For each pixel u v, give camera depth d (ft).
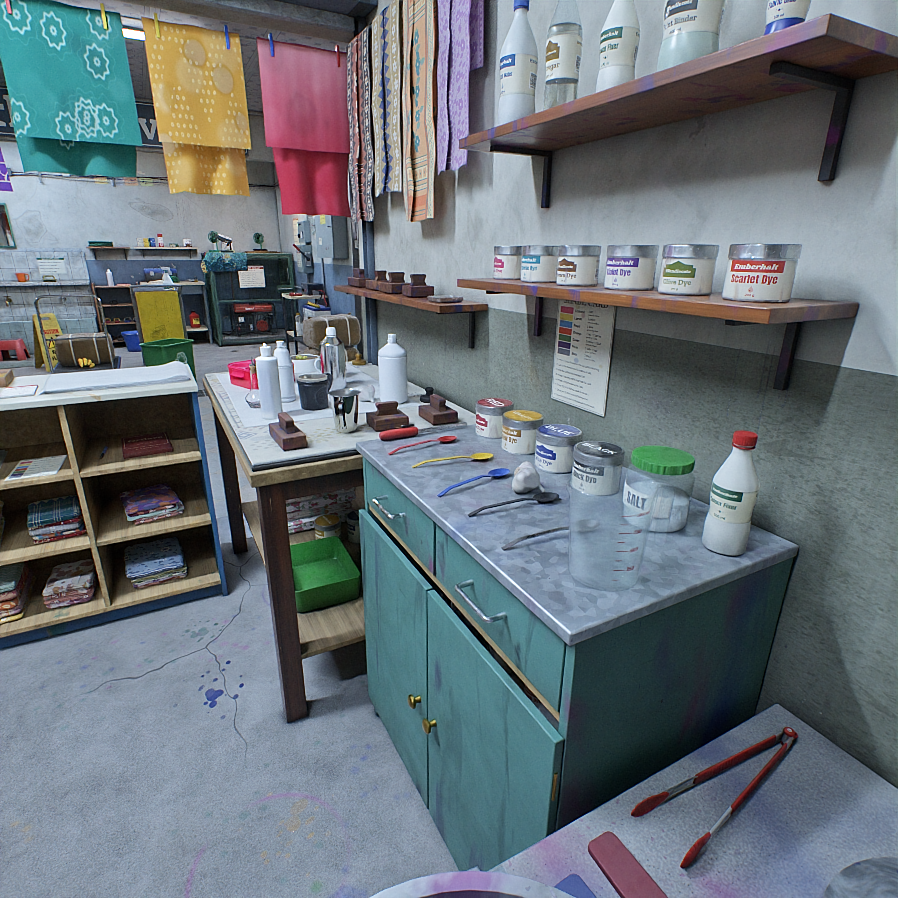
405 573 3.814
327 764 4.845
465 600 2.879
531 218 4.470
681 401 3.448
